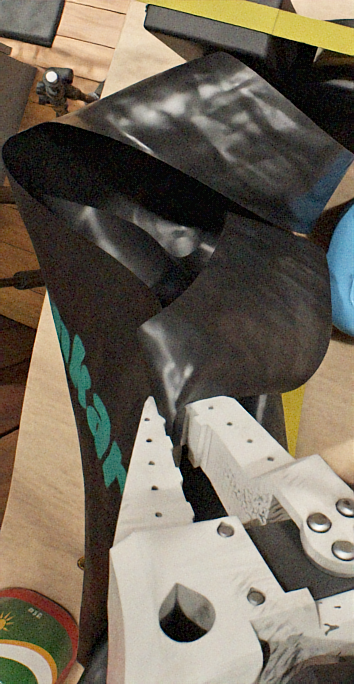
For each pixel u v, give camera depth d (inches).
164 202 13.97
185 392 7.08
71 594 15.17
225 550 5.01
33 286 39.50
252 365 7.86
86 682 10.38
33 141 10.24
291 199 11.70
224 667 3.97
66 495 15.34
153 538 4.91
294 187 11.57
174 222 13.99
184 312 7.58
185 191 14.24
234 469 6.53
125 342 8.82
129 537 4.88
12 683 13.51
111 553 4.82
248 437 6.91
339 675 4.29
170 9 11.24
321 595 4.93
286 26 11.01
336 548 5.15
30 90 50.48
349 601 4.96
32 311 49.30
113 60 15.93
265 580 4.80
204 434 7.07
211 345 7.46
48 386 15.55
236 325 7.95
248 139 11.00
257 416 12.71
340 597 4.99
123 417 8.81
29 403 15.58
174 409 7.00
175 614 4.68
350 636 4.69
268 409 12.89
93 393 9.60
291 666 4.35
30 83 50.18
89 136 12.16
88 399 9.80
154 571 4.57
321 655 4.49
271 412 12.94
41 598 15.02
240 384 7.74
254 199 11.41
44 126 10.19
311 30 10.97
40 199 10.43
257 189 11.34
